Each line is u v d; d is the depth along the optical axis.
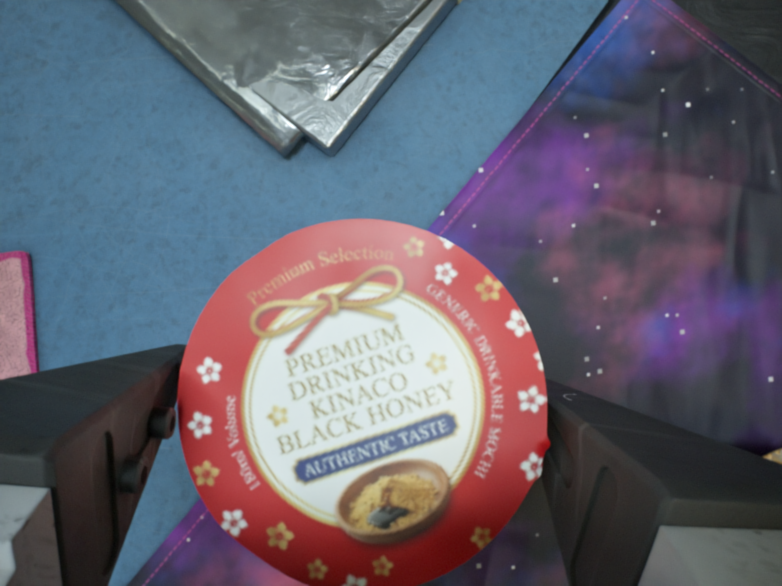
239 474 0.105
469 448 0.103
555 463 0.105
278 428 0.105
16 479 0.062
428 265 0.107
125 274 0.224
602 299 0.213
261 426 0.106
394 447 0.104
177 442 0.217
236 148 0.226
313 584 0.103
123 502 0.086
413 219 0.220
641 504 0.074
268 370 0.106
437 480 0.103
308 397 0.106
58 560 0.066
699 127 0.217
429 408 0.104
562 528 0.097
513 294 0.215
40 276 0.225
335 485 0.104
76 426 0.070
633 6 0.222
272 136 0.216
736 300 0.211
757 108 0.216
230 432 0.106
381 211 0.221
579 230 0.216
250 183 0.224
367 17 0.215
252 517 0.104
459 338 0.105
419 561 0.102
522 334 0.105
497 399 0.104
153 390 0.097
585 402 0.108
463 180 0.221
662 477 0.073
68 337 0.223
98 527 0.079
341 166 0.223
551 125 0.219
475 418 0.104
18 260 0.223
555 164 0.218
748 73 0.218
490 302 0.105
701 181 0.215
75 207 0.227
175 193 0.225
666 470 0.075
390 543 0.103
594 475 0.087
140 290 0.223
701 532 0.069
